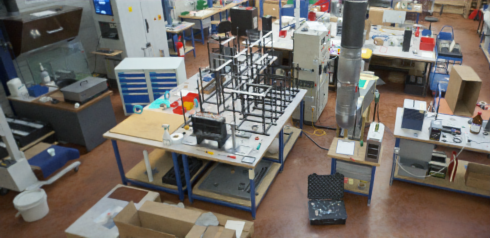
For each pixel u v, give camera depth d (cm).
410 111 476.3
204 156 405.1
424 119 458.8
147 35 750.3
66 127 533.7
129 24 696.5
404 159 517.1
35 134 508.3
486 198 486.7
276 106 474.6
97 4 667.3
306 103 626.1
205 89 553.1
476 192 471.5
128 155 543.8
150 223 387.2
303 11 838.8
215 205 455.6
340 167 454.6
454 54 720.9
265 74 524.7
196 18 987.6
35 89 532.5
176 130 450.4
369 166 440.8
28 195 425.8
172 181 458.0
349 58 434.7
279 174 515.8
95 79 555.0
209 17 1028.1
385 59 919.5
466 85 586.3
